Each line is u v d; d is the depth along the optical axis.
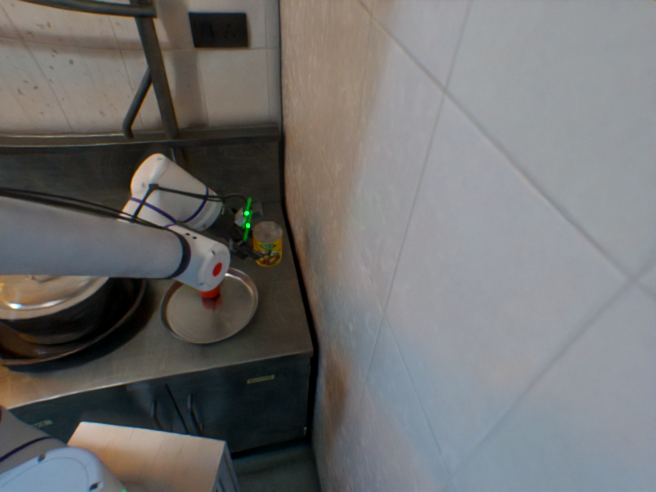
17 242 0.438
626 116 0.185
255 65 1.219
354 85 0.550
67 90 1.164
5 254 0.433
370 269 0.572
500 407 0.300
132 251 0.594
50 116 1.204
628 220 0.187
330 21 0.632
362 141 0.542
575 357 0.225
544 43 0.223
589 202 0.204
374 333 0.590
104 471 0.644
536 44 0.228
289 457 1.611
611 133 0.191
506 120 0.257
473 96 0.288
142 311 1.159
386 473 0.616
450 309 0.356
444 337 0.374
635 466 0.208
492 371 0.304
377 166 0.495
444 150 0.335
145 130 1.260
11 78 1.129
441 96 0.330
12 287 1.008
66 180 1.304
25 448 0.680
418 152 0.382
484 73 0.273
